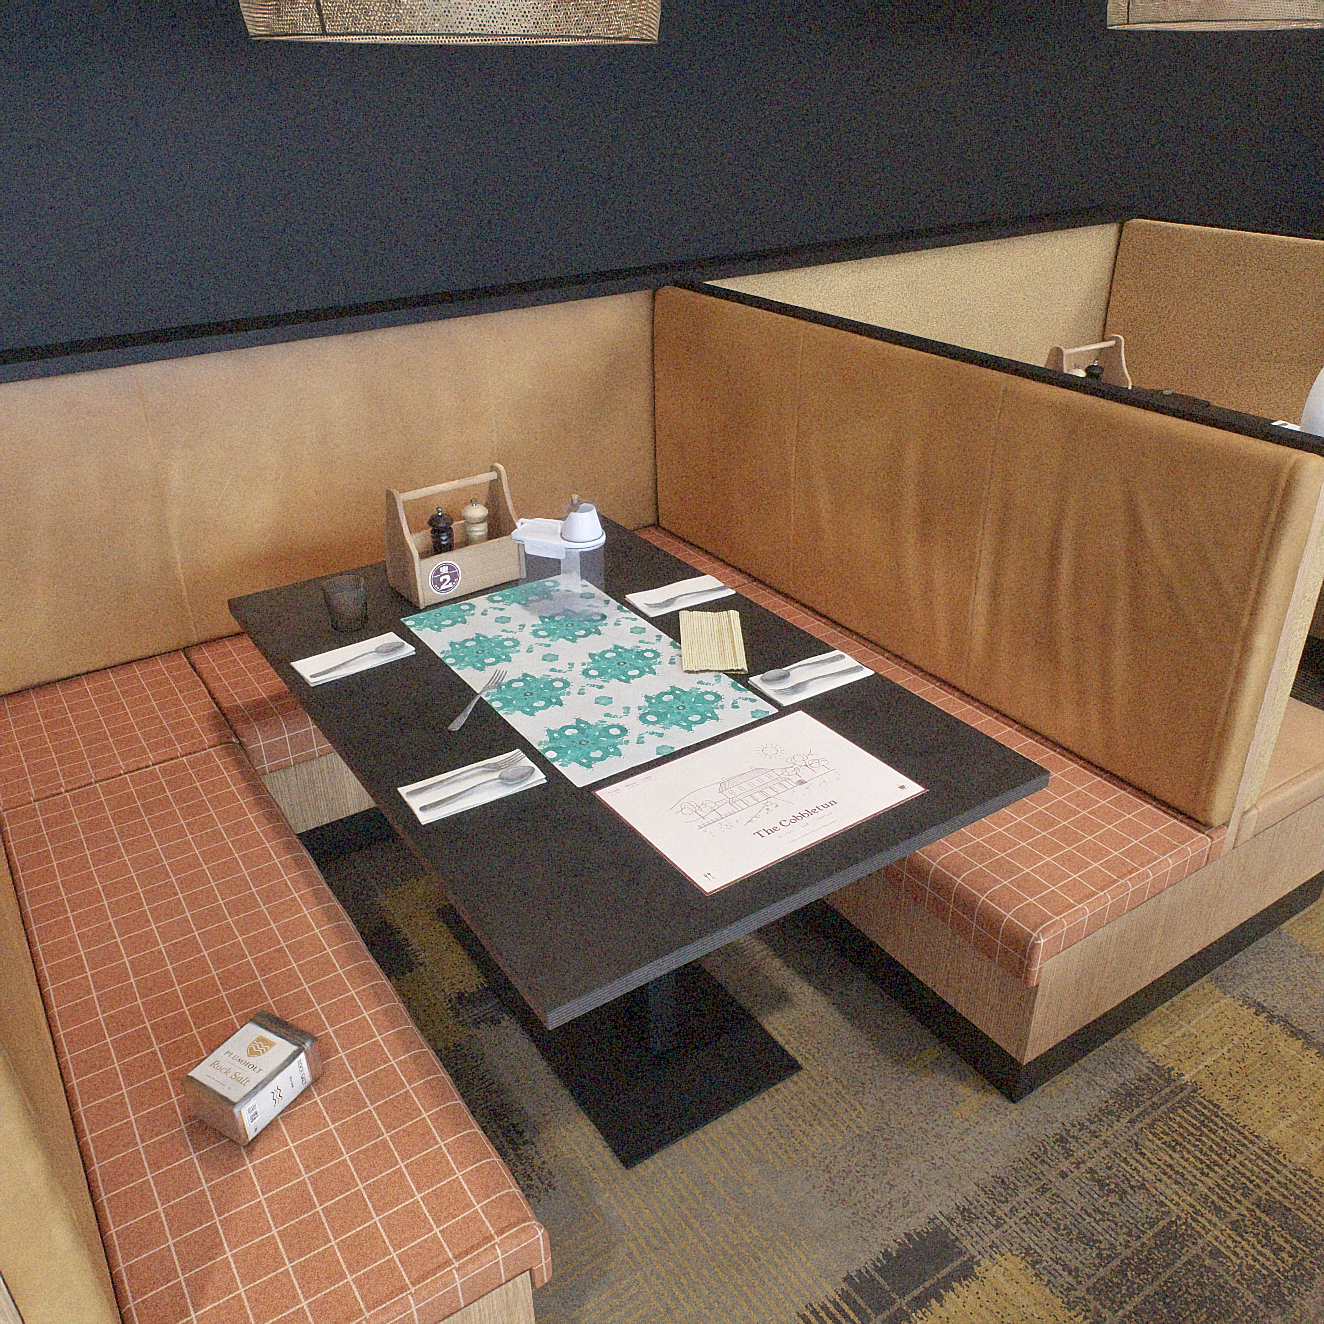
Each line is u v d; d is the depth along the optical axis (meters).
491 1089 2.170
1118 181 4.180
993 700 2.480
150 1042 1.715
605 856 1.606
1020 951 1.923
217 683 2.685
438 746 1.867
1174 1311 1.769
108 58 2.350
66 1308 1.079
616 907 1.511
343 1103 1.611
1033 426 2.182
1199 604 1.984
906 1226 1.904
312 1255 1.409
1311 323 3.641
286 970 1.846
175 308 2.605
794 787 1.743
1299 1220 1.901
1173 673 2.070
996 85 3.683
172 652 2.829
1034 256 3.936
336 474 2.852
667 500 3.375
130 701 2.625
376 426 2.861
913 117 3.550
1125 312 4.177
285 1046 1.603
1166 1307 1.775
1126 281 4.140
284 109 2.568
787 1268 1.843
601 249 3.137
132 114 2.412
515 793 1.745
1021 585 2.312
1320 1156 2.008
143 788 2.310
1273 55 4.384
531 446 3.131
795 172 3.389
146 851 2.129
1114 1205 1.931
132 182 2.461
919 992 2.270
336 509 2.890
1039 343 4.121
